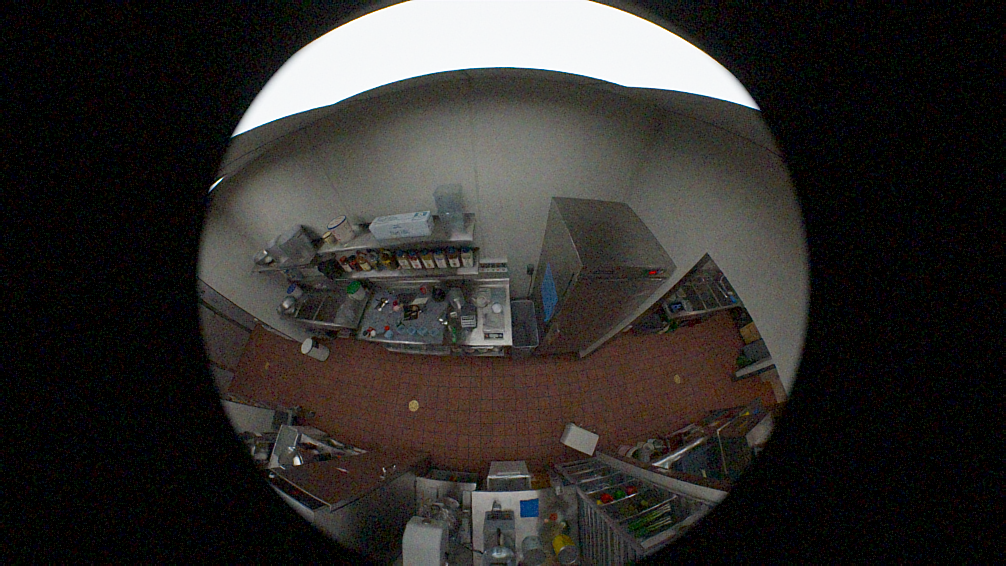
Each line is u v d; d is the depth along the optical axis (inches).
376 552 15.30
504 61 13.02
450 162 41.45
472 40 7.16
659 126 30.44
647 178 39.75
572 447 61.43
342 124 28.46
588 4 2.68
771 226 12.12
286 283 74.21
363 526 17.25
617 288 38.78
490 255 70.17
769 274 13.16
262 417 42.63
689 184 27.08
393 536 22.91
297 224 48.71
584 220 42.48
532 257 71.62
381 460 43.30
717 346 89.97
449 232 50.34
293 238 43.49
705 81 4.91
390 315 73.52
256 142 12.04
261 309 56.43
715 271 78.15
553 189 48.50
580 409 78.63
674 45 3.25
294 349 89.03
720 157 18.27
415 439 68.87
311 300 82.15
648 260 34.25
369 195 45.94
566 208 45.80
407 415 75.76
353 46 4.15
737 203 17.40
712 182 21.50
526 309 90.68
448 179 45.24
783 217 9.96
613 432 69.68
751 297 16.33
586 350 83.53
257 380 67.98
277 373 75.66
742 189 15.86
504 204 52.53
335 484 20.78
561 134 36.15
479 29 5.62
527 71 19.56
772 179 10.30
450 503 35.15
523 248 67.58
